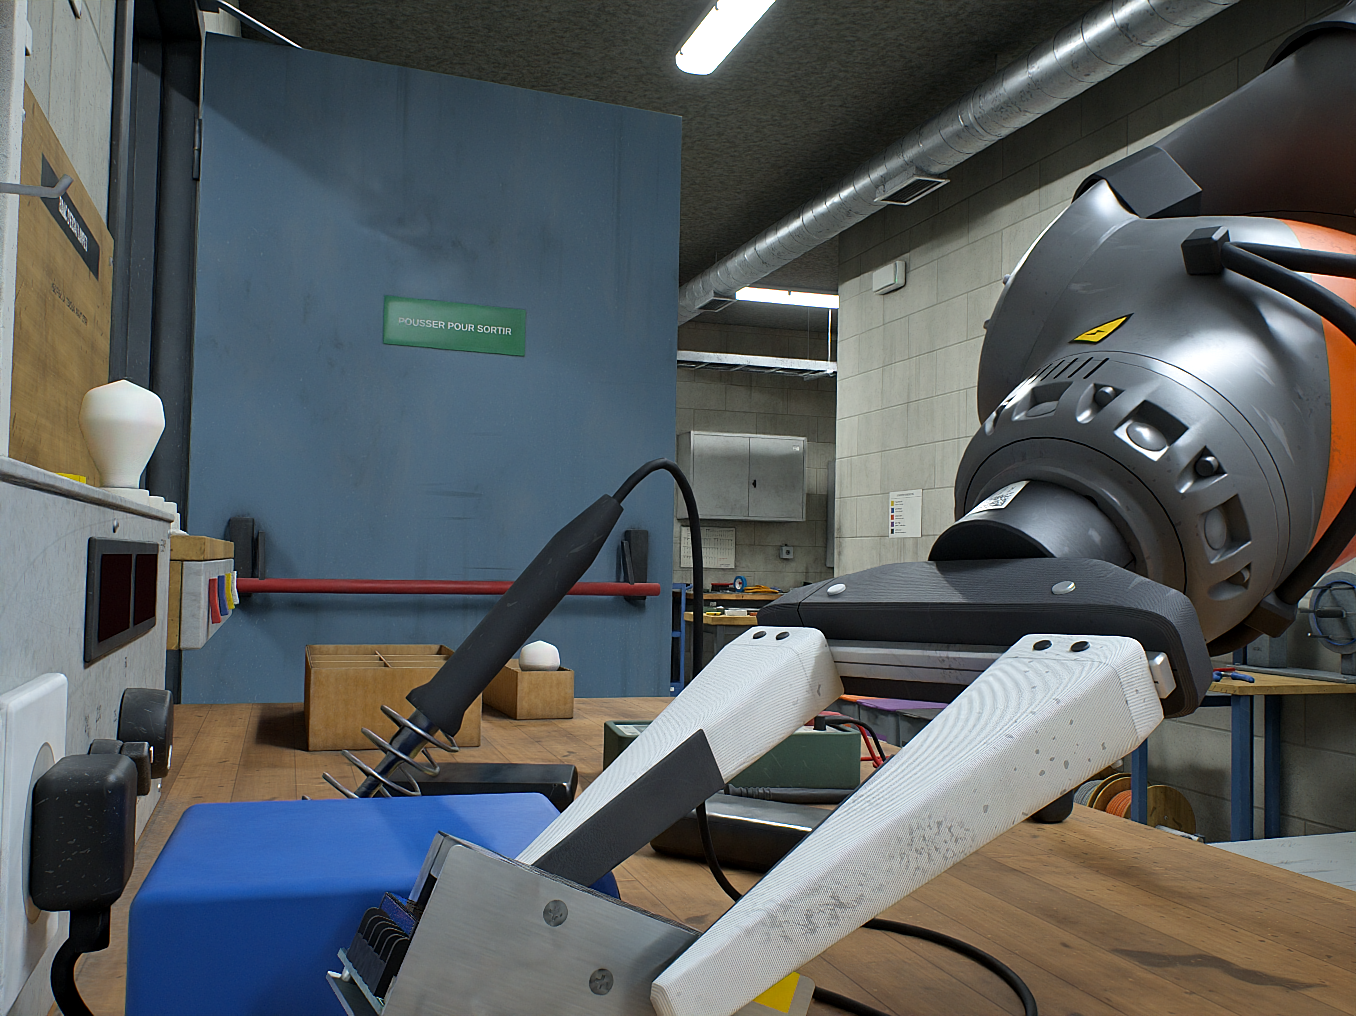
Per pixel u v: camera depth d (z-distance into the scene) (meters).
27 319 0.895
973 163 5.019
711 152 5.304
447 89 2.563
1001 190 4.812
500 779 0.786
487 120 2.596
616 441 2.692
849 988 0.479
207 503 2.350
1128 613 0.288
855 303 6.034
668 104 4.756
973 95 4.188
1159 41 3.436
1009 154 4.766
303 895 0.303
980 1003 0.466
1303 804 3.299
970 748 0.263
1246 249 0.393
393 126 2.515
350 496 2.459
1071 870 0.674
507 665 1.408
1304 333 0.383
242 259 2.389
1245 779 2.879
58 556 0.420
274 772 0.926
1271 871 0.681
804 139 5.118
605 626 2.669
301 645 2.412
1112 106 4.170
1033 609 0.308
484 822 0.376
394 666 1.186
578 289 2.666
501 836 0.357
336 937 0.304
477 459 2.565
